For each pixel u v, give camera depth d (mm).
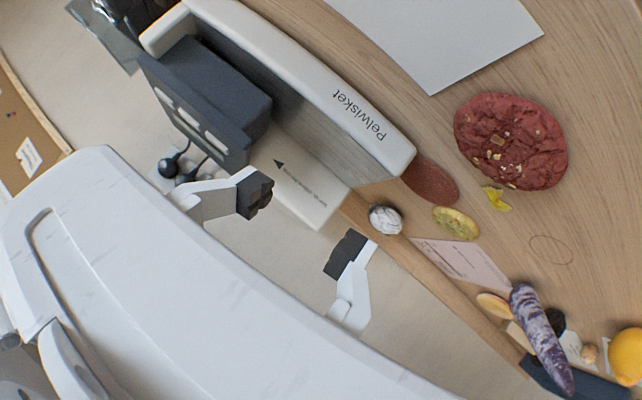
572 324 287
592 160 121
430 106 209
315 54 253
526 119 133
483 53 130
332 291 561
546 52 99
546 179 154
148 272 74
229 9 227
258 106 267
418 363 603
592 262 179
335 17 190
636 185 98
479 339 646
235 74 262
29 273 59
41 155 427
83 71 456
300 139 355
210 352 63
